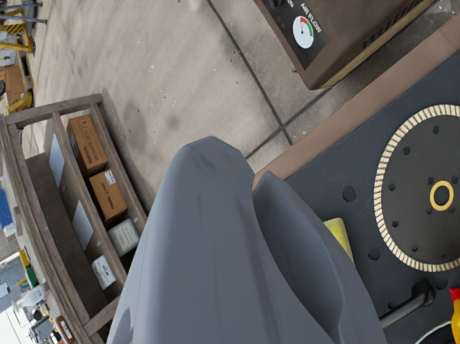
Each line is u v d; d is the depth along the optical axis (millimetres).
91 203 1521
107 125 1929
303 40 488
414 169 168
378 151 184
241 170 82
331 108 985
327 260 69
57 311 1217
